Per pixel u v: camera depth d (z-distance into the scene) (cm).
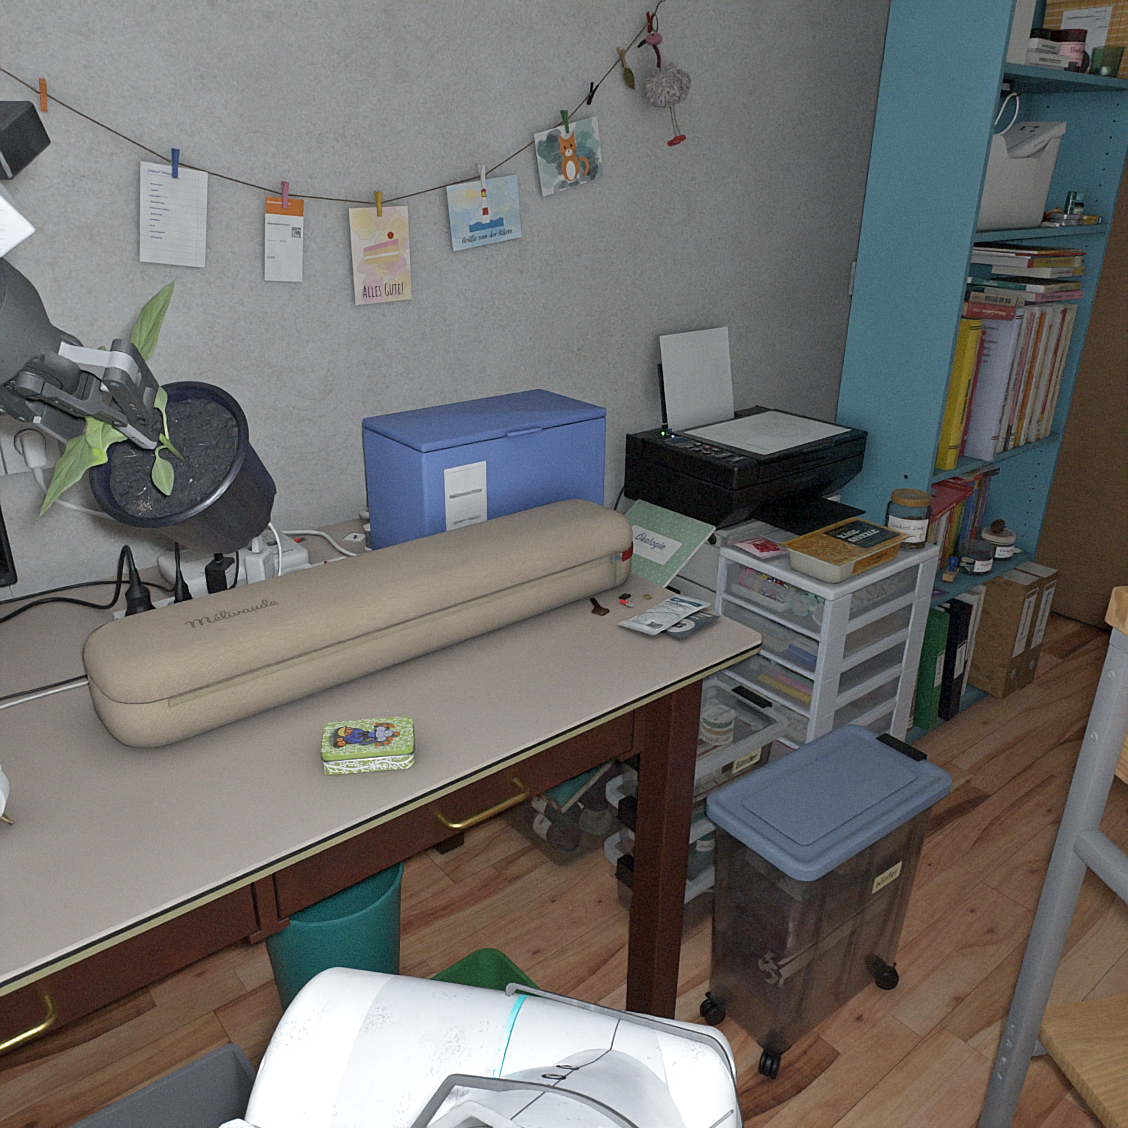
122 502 66.9
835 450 194.1
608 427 198.8
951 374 188.7
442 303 164.1
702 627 126.6
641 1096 33.2
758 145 200.8
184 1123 133.6
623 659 118.2
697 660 118.2
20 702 106.9
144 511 66.5
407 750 95.6
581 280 182.0
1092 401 276.1
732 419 207.2
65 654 117.5
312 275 147.8
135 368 51.6
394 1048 39.4
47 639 121.0
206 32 127.8
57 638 121.3
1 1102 141.7
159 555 146.3
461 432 132.2
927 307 183.8
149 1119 129.8
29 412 56.2
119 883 80.8
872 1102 143.5
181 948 84.6
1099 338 270.6
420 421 137.4
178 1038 152.3
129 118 125.3
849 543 175.8
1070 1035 99.2
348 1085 38.3
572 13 162.5
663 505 193.2
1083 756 88.0
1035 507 235.8
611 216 181.7
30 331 47.4
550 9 159.6
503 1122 22.2
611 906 180.4
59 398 51.9
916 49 173.5
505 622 124.6
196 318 138.7
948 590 217.7
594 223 179.6
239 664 100.9
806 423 204.5
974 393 202.0
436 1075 38.4
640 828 136.3
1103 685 85.0
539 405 147.2
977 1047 152.7
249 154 136.2
